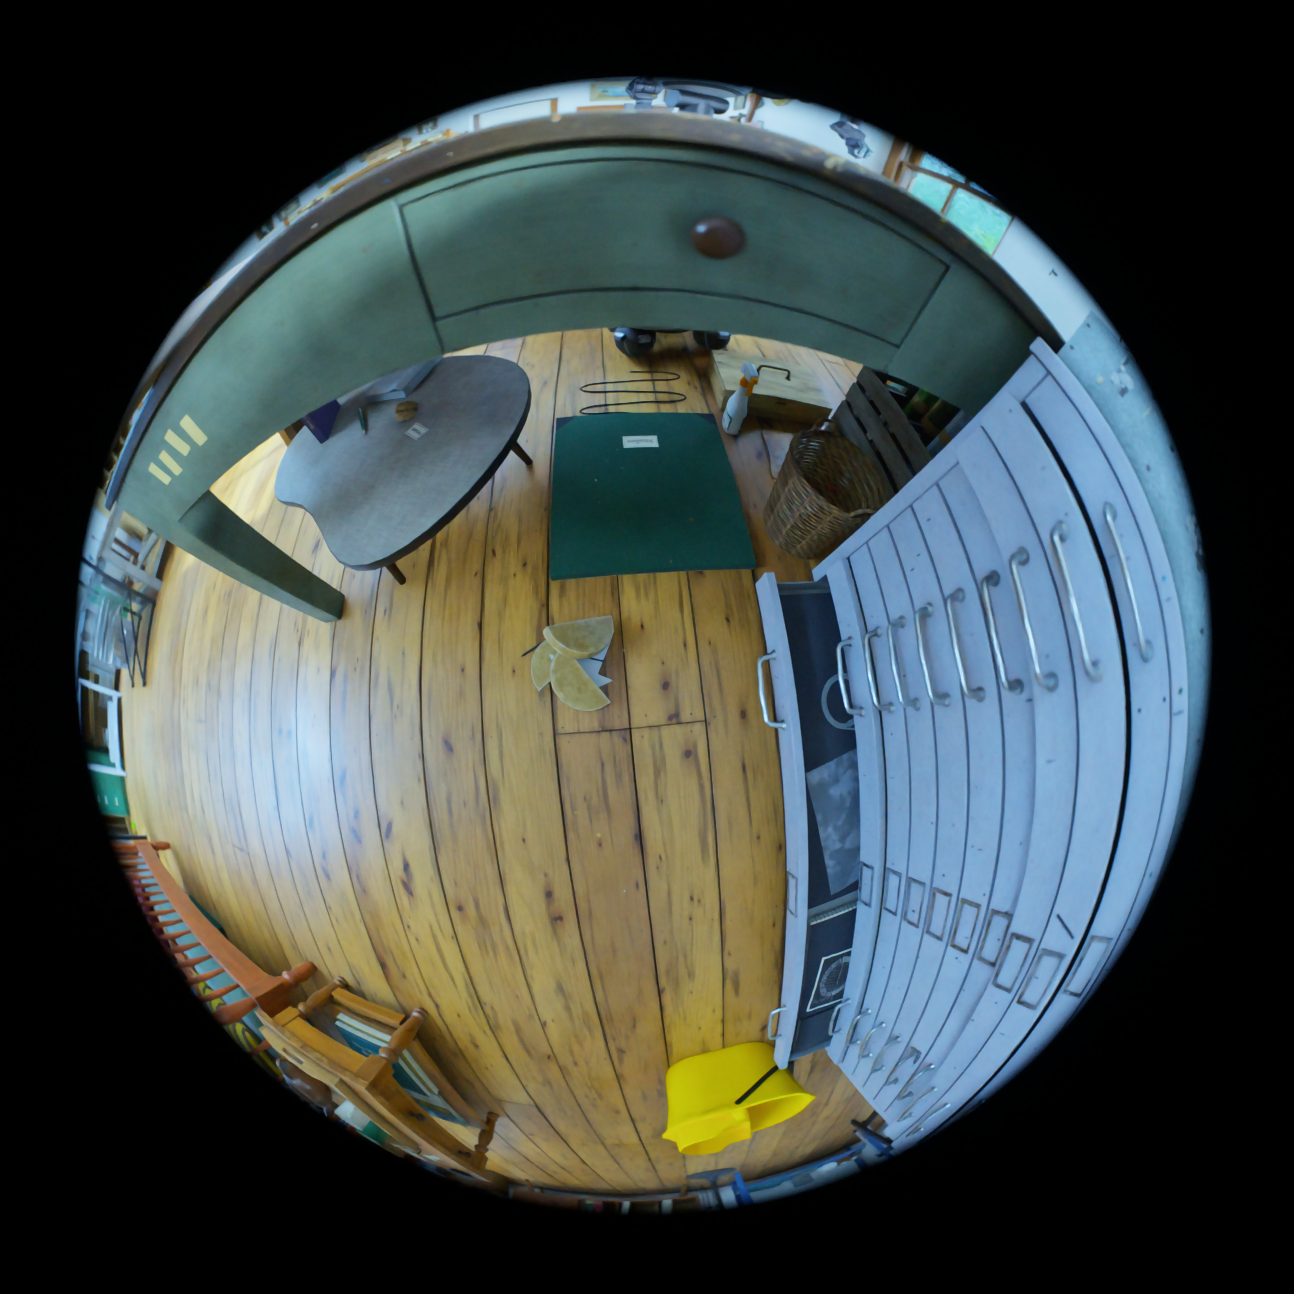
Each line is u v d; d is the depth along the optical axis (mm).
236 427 128
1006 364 137
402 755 636
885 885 391
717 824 648
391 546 414
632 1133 321
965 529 270
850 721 550
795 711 517
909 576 380
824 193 58
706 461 820
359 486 437
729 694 708
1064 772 129
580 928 589
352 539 414
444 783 632
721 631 737
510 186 61
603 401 876
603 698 662
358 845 572
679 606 744
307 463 450
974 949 173
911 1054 140
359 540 414
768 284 156
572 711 684
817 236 101
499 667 693
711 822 649
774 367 804
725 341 900
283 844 529
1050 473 121
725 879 621
